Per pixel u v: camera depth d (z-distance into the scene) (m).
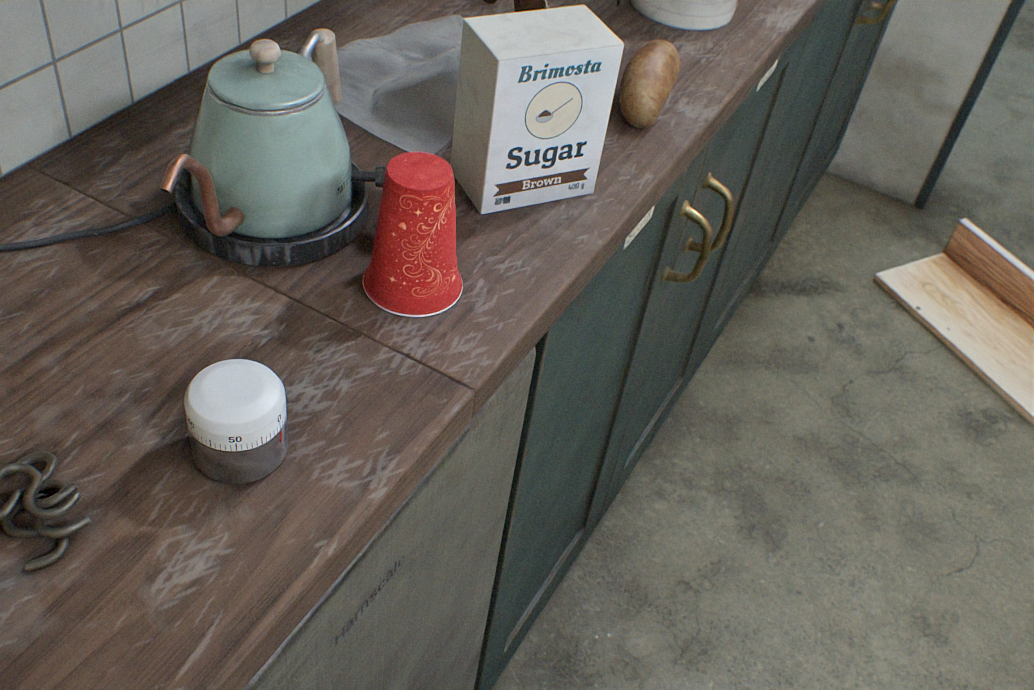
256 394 0.639
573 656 1.607
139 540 0.626
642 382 1.477
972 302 2.341
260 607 0.603
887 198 2.646
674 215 1.176
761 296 2.299
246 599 0.606
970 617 1.748
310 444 0.695
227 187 0.785
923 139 2.525
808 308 2.289
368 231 0.865
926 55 2.407
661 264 1.231
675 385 1.843
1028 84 3.203
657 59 1.020
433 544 0.846
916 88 2.462
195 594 0.604
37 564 0.600
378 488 0.675
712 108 1.079
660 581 1.726
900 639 1.700
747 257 1.986
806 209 2.566
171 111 0.957
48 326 0.744
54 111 0.879
